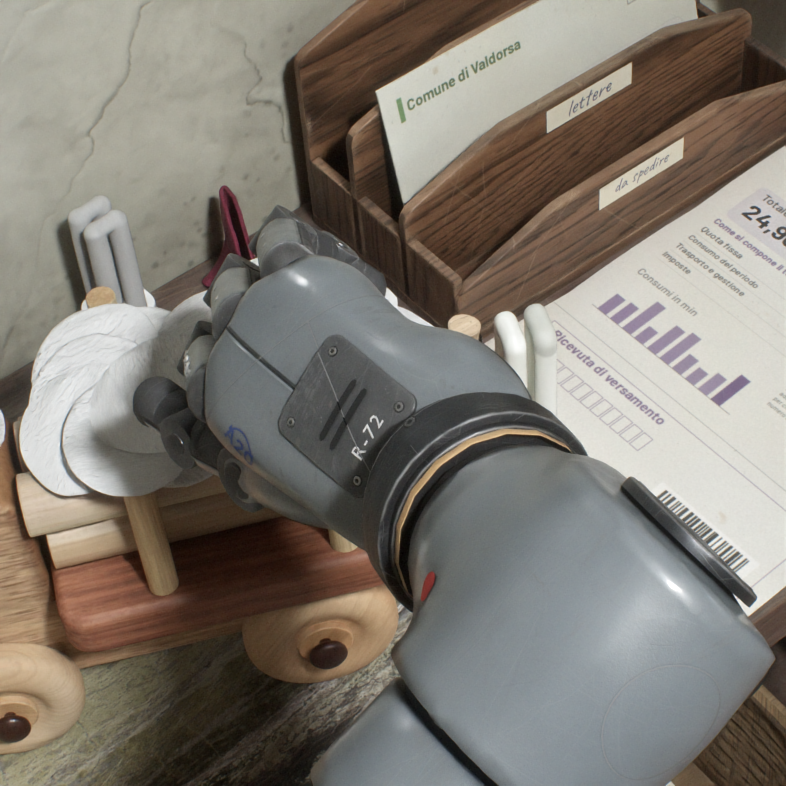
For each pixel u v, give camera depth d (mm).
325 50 987
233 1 959
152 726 860
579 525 439
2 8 869
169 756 849
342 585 789
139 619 772
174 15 940
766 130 1068
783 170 1070
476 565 453
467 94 1002
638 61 1023
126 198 995
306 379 555
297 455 556
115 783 841
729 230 1043
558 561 436
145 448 723
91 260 944
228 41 974
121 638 779
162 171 1000
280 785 836
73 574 783
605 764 433
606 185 995
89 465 728
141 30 932
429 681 443
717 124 1031
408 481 502
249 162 1038
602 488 446
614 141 1053
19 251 968
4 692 809
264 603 785
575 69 1041
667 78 1050
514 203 1027
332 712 859
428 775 439
